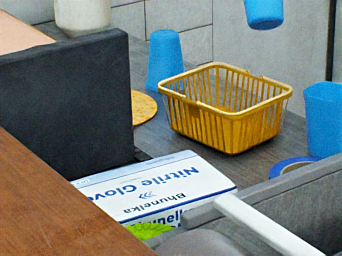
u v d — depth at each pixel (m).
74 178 1.181
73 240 0.551
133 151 1.225
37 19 1.828
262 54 2.385
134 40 1.717
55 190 0.612
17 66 1.068
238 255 0.733
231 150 1.218
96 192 1.021
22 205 0.594
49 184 0.621
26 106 1.096
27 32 1.181
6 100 1.076
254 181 1.169
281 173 1.136
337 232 0.803
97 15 1.690
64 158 1.159
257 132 1.303
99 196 1.012
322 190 0.768
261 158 1.231
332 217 0.791
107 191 1.023
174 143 1.284
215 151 1.255
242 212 0.662
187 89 1.475
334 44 2.509
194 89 1.339
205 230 0.699
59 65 1.103
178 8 2.035
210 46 2.134
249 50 2.352
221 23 2.259
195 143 1.282
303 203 0.759
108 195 1.014
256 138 1.284
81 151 1.172
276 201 0.737
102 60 1.139
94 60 1.132
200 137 1.293
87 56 1.123
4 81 1.065
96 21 1.694
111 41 1.137
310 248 0.613
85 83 1.136
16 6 1.788
